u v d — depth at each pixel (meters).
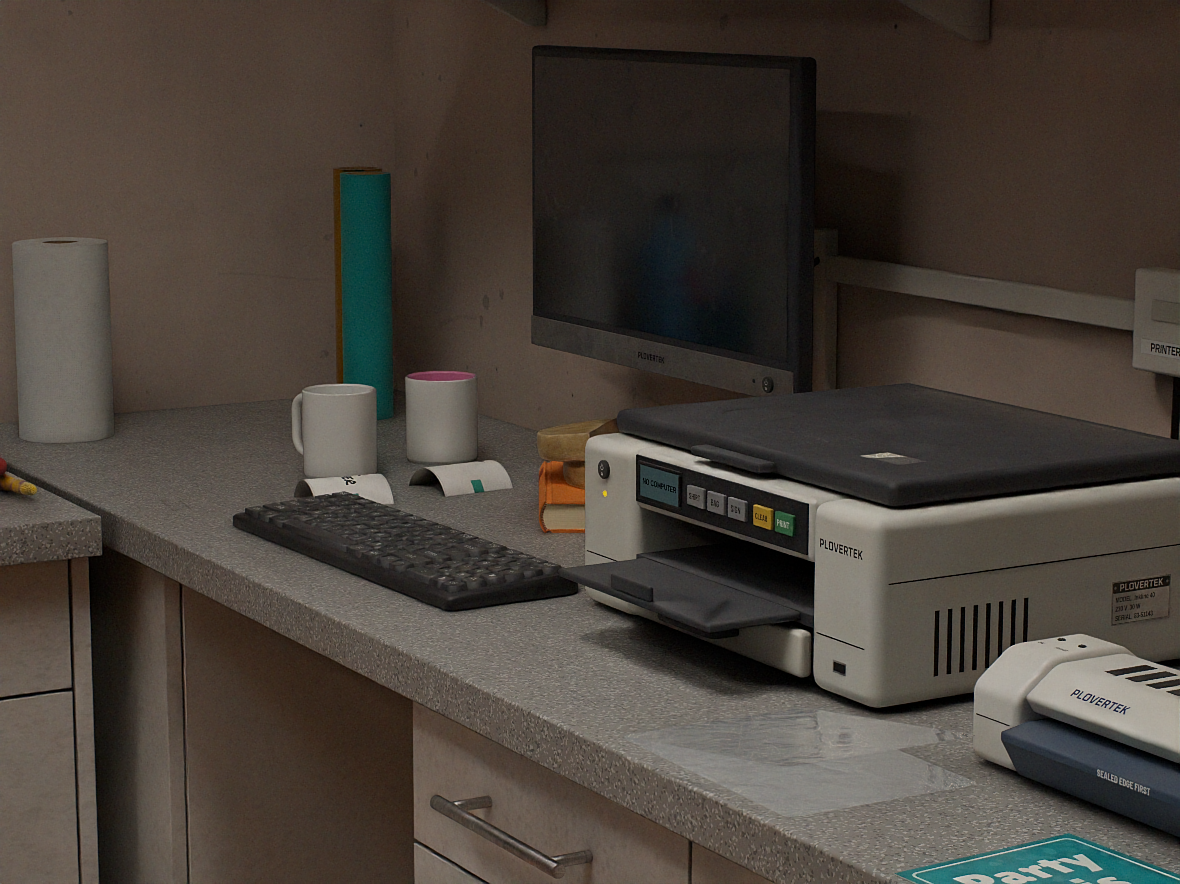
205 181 3.426
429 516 2.759
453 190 3.418
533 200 2.913
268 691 2.860
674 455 2.245
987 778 1.861
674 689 2.093
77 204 3.346
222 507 2.806
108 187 3.363
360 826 2.940
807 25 2.726
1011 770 1.880
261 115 3.451
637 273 2.740
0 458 2.897
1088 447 2.153
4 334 3.324
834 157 2.705
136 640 2.868
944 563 2.021
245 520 2.679
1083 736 1.814
